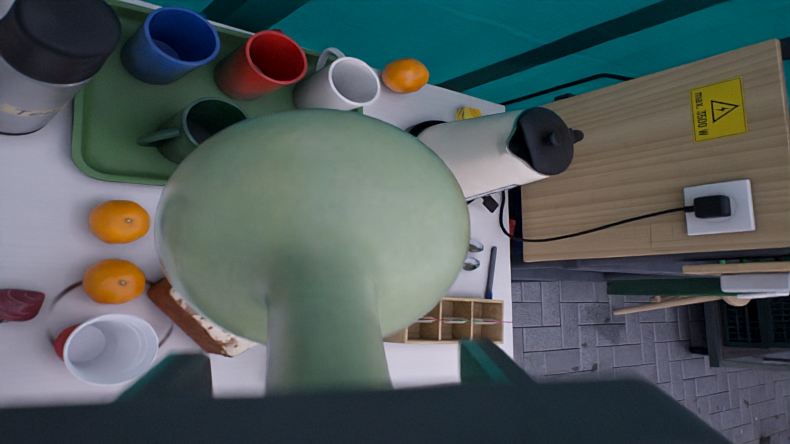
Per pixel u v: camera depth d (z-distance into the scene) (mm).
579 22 1103
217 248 266
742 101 827
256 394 83
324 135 276
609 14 1069
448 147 880
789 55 822
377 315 222
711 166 848
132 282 638
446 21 1095
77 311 648
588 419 74
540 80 1447
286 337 191
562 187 1031
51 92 501
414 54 1251
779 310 2713
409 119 985
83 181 671
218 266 268
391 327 303
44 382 620
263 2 880
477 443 68
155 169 719
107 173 674
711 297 2337
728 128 837
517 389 83
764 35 1189
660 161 905
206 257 269
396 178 275
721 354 2709
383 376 177
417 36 1160
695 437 69
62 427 74
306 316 199
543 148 821
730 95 840
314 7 1057
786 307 2755
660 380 2735
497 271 1059
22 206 631
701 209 817
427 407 78
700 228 839
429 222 281
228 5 927
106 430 73
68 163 664
